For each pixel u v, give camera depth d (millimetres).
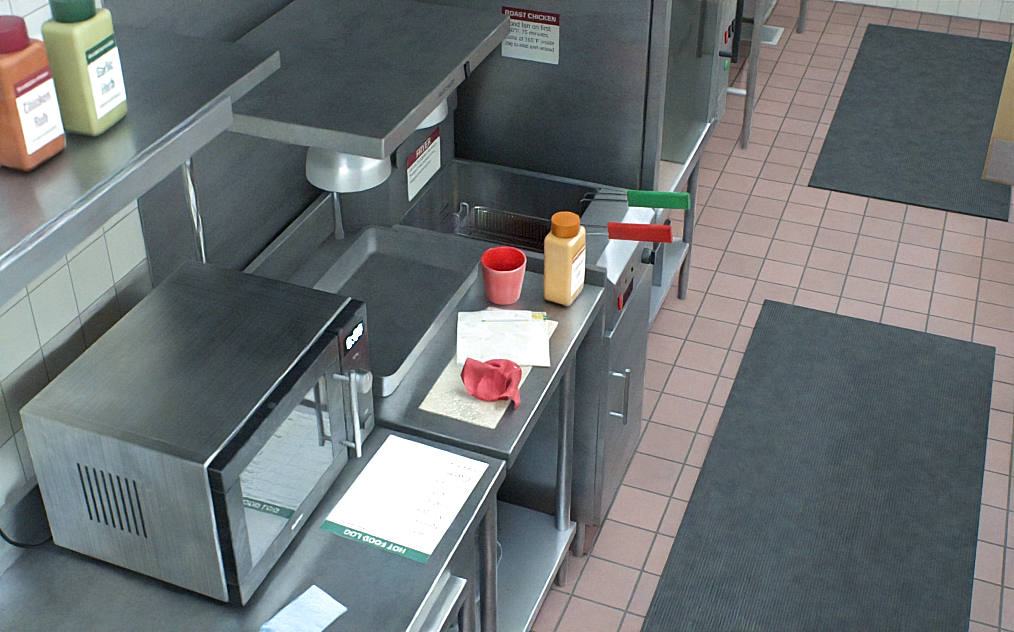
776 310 4384
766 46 6375
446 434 2436
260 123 2217
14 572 2145
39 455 2060
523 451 3265
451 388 2552
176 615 2060
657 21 3033
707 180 5200
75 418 2002
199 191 2553
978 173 5202
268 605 2076
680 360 4165
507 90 3290
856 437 3812
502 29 2577
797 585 3315
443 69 2375
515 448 2416
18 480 2198
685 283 4423
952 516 3524
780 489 3624
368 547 2184
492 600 2680
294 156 2901
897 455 3741
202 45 2114
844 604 3258
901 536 3461
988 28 6541
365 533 2212
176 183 2469
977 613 3241
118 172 1746
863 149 5394
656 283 4107
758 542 3448
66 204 1664
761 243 4778
